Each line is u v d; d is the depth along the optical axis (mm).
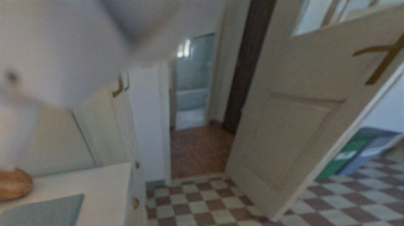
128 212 221
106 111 402
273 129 1113
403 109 1417
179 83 5900
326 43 734
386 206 1229
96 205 214
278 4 968
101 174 290
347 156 1405
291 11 875
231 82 2805
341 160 1438
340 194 1396
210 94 3236
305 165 909
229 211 1411
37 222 190
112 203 213
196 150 2626
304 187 958
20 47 53
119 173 283
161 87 1141
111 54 57
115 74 69
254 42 2146
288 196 1053
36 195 259
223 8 2391
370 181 1478
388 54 554
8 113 81
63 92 70
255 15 2075
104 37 52
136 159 1058
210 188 1723
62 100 74
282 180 1101
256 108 1246
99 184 260
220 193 1630
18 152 109
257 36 2074
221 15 2465
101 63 61
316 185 1536
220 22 2519
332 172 1549
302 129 906
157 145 1495
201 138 3074
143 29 52
